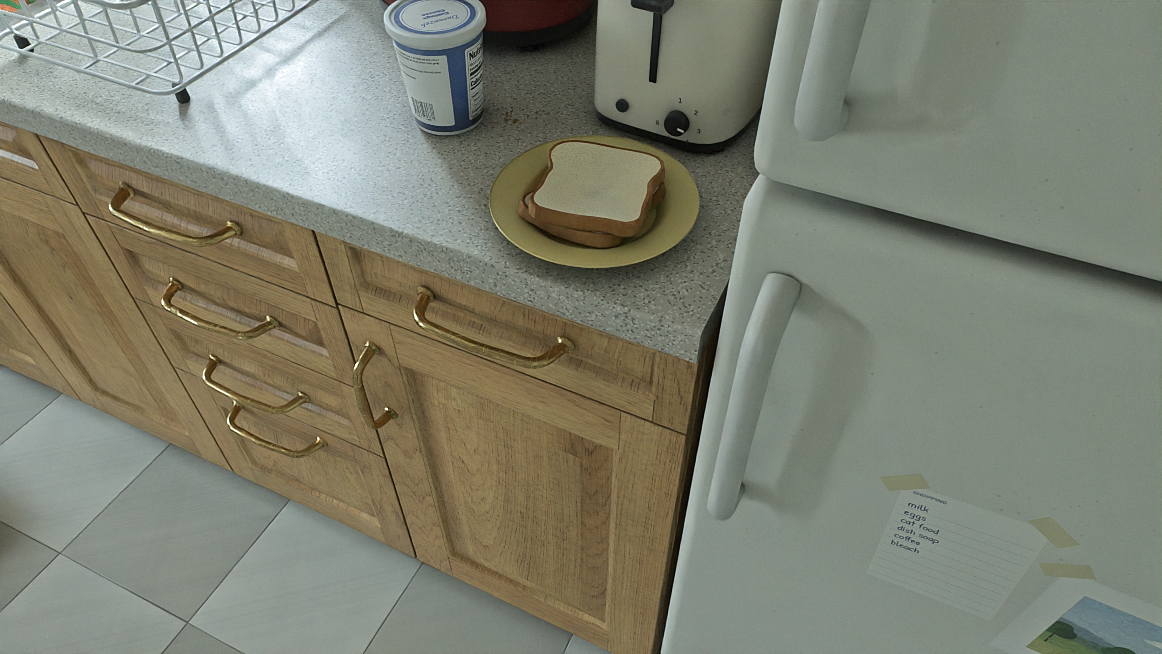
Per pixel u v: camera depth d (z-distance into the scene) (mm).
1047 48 390
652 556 989
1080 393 512
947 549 672
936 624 752
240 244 932
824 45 380
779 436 671
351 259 846
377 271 841
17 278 1319
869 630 811
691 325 642
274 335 1045
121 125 838
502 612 1416
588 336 764
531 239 689
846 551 738
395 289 859
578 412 848
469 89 794
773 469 705
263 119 846
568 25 924
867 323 549
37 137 965
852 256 518
